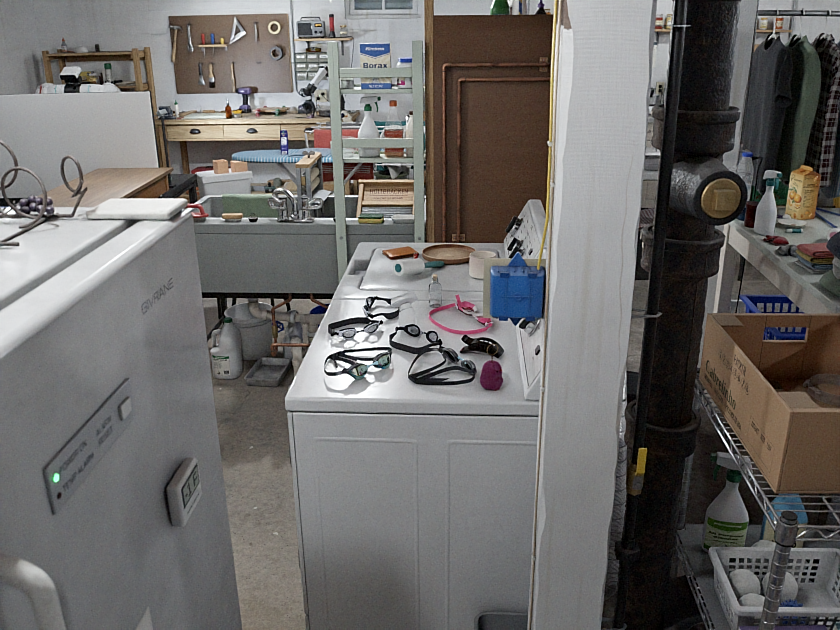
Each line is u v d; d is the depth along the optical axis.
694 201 1.342
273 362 4.244
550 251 1.406
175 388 1.077
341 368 2.035
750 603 1.631
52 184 4.813
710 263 1.475
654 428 1.595
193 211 3.978
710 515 1.867
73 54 7.131
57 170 4.780
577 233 1.360
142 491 0.968
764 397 1.438
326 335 2.243
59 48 7.460
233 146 7.703
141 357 0.963
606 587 2.376
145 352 0.975
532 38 3.295
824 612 1.564
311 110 7.385
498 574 2.034
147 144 4.705
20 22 7.128
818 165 3.653
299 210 3.894
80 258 0.948
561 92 1.290
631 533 1.611
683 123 1.383
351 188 7.574
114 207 1.085
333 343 2.189
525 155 3.471
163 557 1.037
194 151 7.743
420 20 7.184
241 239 3.689
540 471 1.573
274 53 7.339
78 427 0.805
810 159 3.711
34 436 0.721
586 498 1.548
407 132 3.498
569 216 1.350
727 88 1.382
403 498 1.968
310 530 2.020
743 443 1.541
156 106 7.593
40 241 0.975
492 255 2.699
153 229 1.029
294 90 7.476
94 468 0.841
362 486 1.962
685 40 1.357
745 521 1.848
